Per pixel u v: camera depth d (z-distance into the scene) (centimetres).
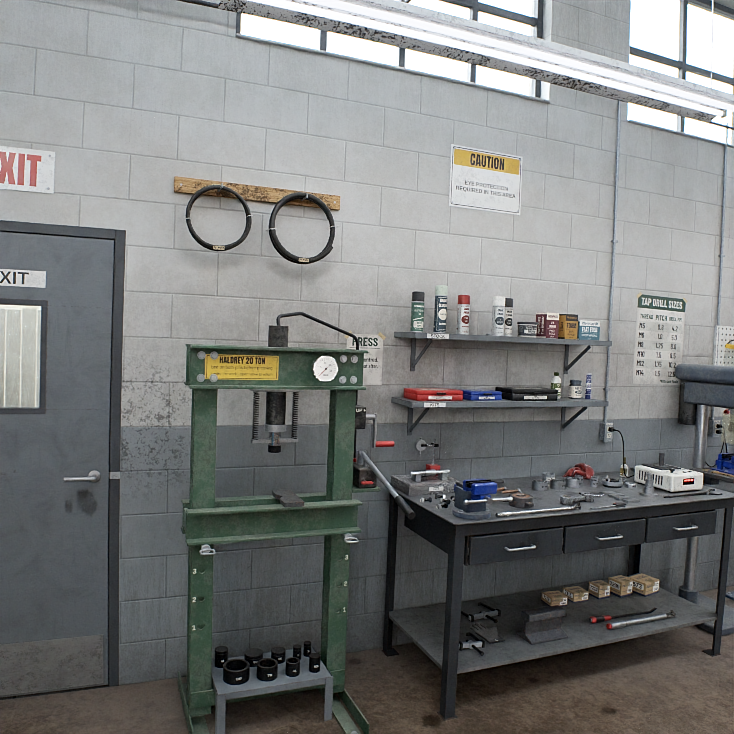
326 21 232.7
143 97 285.1
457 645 279.9
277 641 323.2
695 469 390.1
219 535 263.0
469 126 348.4
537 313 360.8
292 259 306.9
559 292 376.9
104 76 278.4
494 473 366.6
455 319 351.5
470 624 328.7
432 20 234.3
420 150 338.1
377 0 225.8
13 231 268.6
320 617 331.3
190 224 288.4
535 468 377.3
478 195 352.3
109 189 282.1
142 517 295.2
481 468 363.1
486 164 353.2
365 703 290.9
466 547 279.5
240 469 311.4
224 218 301.9
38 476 277.5
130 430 291.2
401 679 313.4
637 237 397.5
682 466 423.3
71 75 273.3
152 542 297.5
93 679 290.2
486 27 243.0
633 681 316.3
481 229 354.6
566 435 384.6
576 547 299.8
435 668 325.3
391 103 330.4
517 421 370.6
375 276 332.4
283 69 308.3
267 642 321.2
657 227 403.4
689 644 357.7
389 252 334.6
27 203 269.9
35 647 280.1
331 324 324.8
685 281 415.1
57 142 272.9
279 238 312.4
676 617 342.7
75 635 286.5
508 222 361.0
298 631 327.2
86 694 285.5
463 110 346.5
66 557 283.5
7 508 273.4
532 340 341.7
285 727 269.7
